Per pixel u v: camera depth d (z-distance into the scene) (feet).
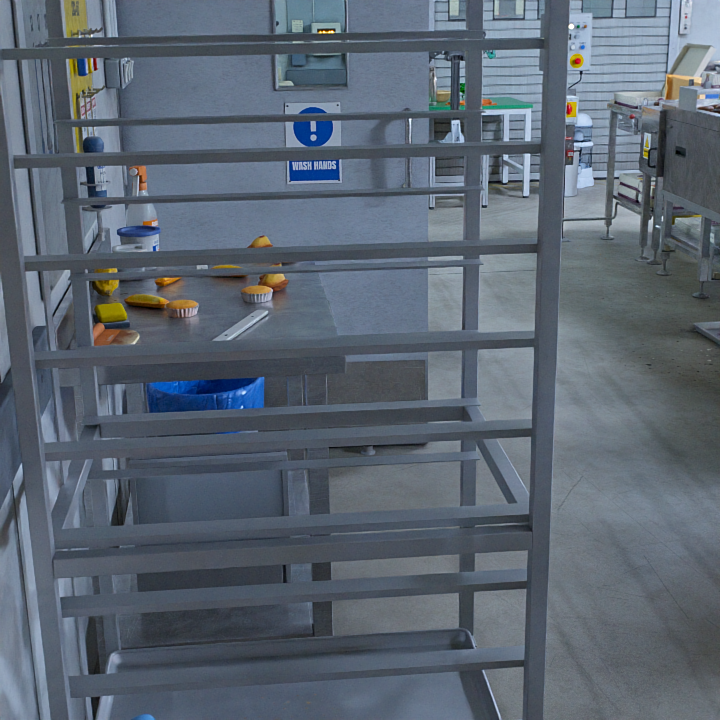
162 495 7.843
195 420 6.415
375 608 9.711
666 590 9.928
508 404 14.555
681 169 19.940
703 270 19.436
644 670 8.753
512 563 10.448
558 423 13.876
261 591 5.094
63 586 7.043
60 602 5.028
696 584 10.022
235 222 12.378
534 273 21.490
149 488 7.817
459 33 5.921
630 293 19.924
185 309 7.797
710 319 18.240
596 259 22.561
